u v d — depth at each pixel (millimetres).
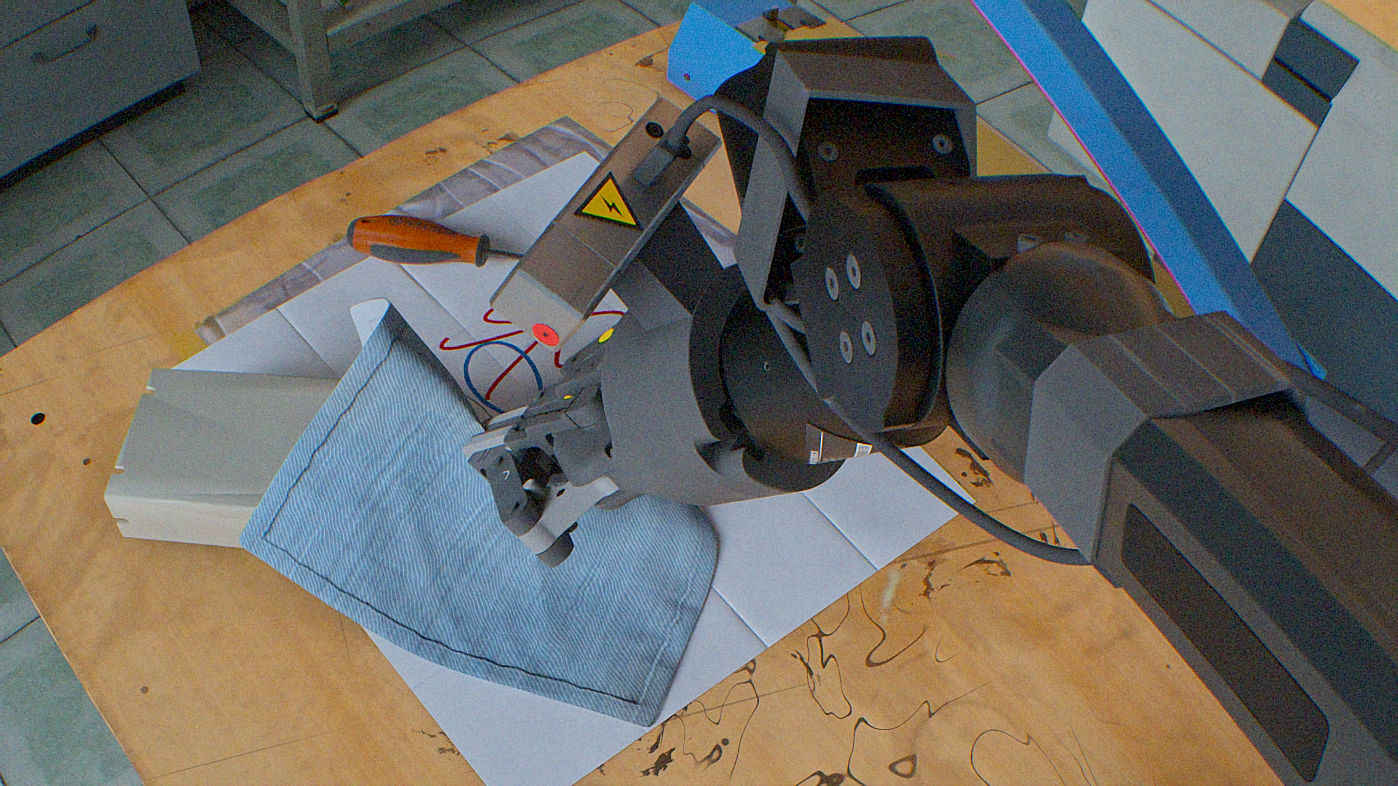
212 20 2082
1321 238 720
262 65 2011
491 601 591
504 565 588
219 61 2023
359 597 577
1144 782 559
